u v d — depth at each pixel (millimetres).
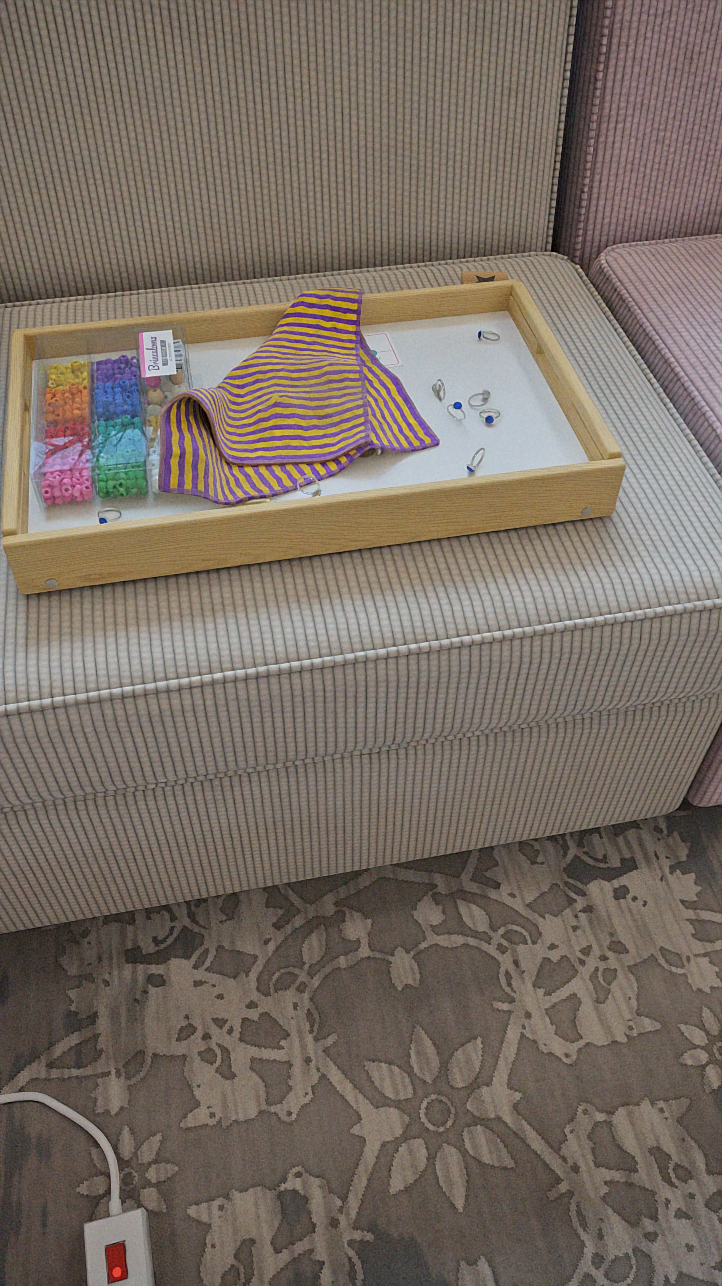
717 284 1098
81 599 782
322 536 794
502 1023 1005
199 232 1108
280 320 947
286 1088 963
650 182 1169
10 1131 936
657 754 984
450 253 1177
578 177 1173
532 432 873
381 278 1104
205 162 1061
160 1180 910
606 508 834
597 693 848
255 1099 956
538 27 1036
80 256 1095
